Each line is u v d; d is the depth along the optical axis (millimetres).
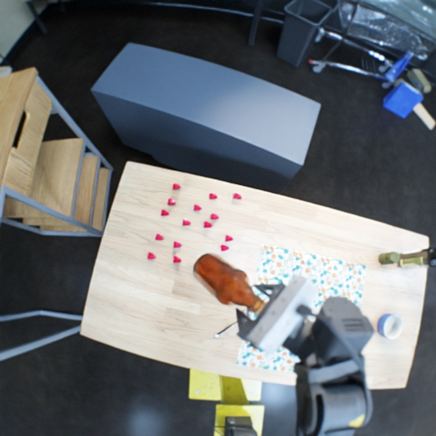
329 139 1791
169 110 975
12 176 685
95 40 1947
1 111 661
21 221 1549
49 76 1840
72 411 1282
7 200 1103
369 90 1943
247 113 986
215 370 698
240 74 1033
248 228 798
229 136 971
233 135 960
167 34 1973
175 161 1458
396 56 1982
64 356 1371
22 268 1478
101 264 751
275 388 1399
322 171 1728
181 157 1366
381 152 1799
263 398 1382
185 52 1923
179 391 1372
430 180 1779
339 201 1685
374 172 1754
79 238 1549
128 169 823
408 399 1375
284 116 993
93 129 1725
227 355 710
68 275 1492
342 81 1940
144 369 1393
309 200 1675
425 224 1687
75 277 1493
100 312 719
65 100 1780
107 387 1348
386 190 1727
